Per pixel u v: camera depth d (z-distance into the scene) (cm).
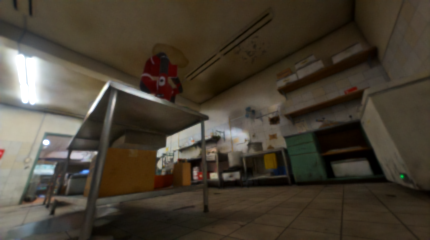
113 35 265.3
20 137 438.2
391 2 164.9
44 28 243.7
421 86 103.2
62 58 271.7
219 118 457.6
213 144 449.7
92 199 63.7
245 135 380.2
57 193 175.3
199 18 250.5
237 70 382.9
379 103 115.2
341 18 273.0
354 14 267.9
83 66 293.5
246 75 405.4
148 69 149.2
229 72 387.5
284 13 255.2
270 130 339.1
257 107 375.7
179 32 270.9
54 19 232.3
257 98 381.7
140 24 251.2
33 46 246.8
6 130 422.9
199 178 385.0
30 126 458.9
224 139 423.2
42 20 232.2
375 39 228.2
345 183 198.5
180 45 297.1
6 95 395.8
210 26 265.4
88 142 181.8
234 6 237.6
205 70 372.3
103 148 71.9
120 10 228.6
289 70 309.3
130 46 289.3
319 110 282.8
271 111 347.9
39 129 469.7
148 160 95.5
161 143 174.3
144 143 158.9
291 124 311.3
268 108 354.8
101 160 69.9
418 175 95.8
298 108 309.1
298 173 232.0
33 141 454.9
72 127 532.9
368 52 233.4
